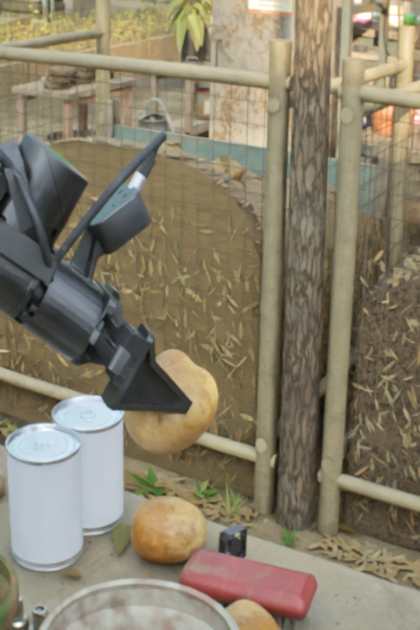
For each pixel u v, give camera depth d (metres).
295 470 2.425
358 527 2.462
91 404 1.155
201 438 2.582
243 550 1.098
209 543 1.123
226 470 2.623
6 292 0.796
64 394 2.785
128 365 0.780
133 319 2.664
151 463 2.744
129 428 0.871
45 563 1.055
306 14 2.141
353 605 1.024
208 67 2.342
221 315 2.524
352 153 2.197
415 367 2.283
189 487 2.649
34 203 0.781
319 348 2.360
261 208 2.754
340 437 2.381
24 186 0.762
